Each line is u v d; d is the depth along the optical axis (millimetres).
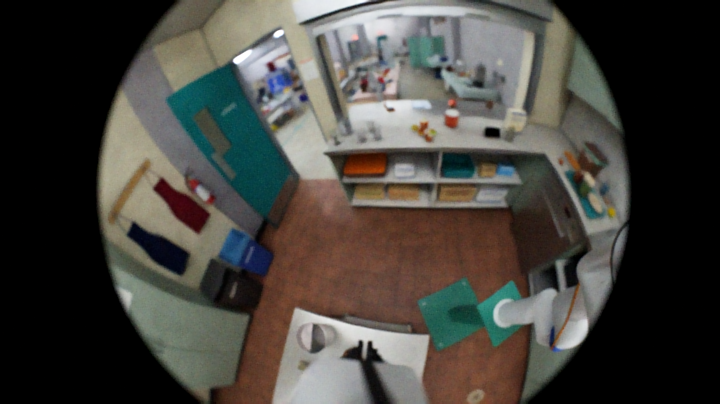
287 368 419
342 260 1644
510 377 461
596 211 387
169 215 858
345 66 4763
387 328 957
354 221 1928
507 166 1186
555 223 663
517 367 498
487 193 1454
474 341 846
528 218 1063
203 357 543
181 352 379
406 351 432
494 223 1482
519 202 1268
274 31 907
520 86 928
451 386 628
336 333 525
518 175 1223
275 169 2088
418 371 365
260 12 734
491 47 1811
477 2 477
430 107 1494
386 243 1670
